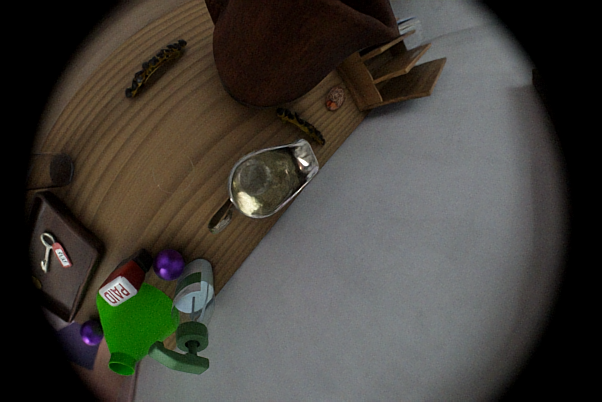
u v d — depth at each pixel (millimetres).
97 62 300
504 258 55
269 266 204
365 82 224
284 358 109
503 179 74
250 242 242
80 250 102
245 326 159
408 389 50
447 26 416
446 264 82
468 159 107
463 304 61
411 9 467
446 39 383
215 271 222
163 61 110
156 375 188
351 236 153
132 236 149
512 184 67
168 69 122
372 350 79
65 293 84
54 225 75
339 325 105
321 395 73
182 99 145
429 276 86
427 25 495
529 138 60
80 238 93
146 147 138
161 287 181
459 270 74
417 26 436
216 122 175
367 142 244
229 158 196
